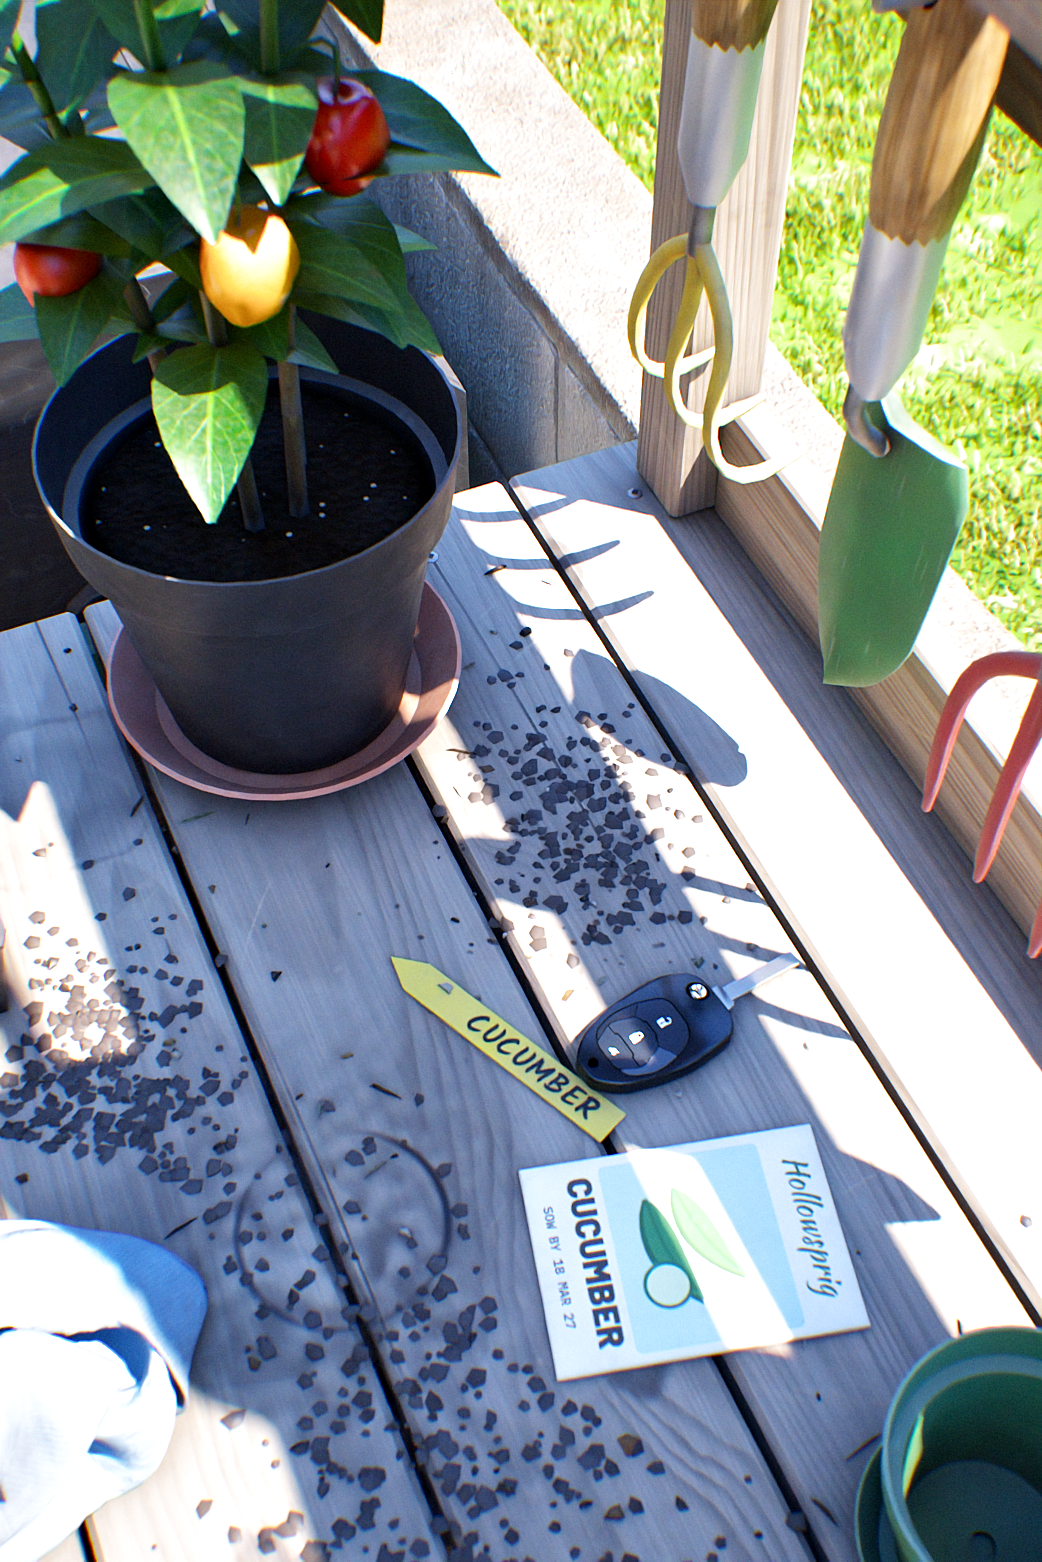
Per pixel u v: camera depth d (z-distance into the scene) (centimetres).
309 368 79.5
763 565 88.5
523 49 132.1
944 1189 69.3
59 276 61.9
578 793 80.8
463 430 118.2
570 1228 68.0
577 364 112.2
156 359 68.6
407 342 63.4
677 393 78.0
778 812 80.3
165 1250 65.6
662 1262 67.1
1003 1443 61.1
